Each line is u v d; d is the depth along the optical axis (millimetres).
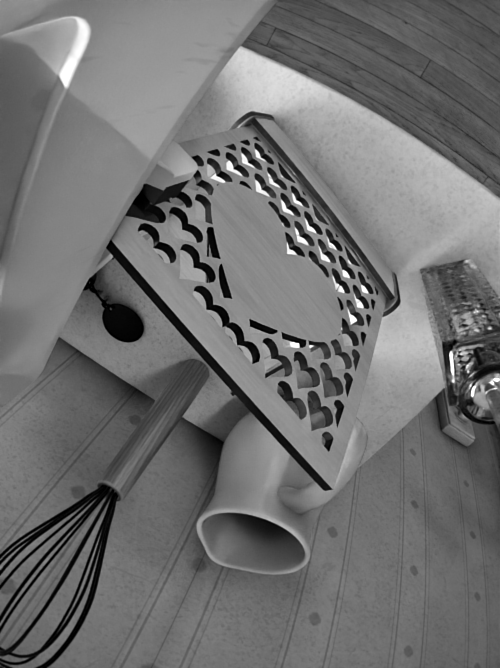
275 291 163
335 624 324
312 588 348
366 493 481
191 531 348
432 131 840
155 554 316
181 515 357
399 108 840
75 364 437
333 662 290
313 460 136
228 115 264
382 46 774
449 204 245
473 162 840
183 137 282
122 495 253
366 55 798
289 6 785
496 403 151
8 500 290
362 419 356
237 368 130
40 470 326
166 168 114
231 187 175
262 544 306
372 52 789
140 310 375
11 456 321
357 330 200
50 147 52
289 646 292
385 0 706
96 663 223
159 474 382
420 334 299
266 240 175
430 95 797
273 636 295
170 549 326
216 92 257
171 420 317
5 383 135
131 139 67
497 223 239
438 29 702
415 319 294
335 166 259
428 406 725
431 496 528
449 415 682
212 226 152
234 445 313
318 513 286
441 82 771
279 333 153
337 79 852
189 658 255
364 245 251
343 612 337
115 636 246
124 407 425
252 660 271
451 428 667
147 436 292
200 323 127
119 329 390
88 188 71
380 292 246
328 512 433
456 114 797
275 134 231
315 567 369
